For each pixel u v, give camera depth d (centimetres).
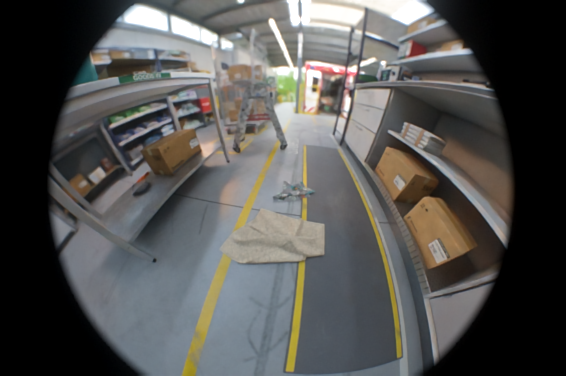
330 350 24.1
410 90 44.9
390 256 52.0
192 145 86.4
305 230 67.5
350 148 150.7
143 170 121.2
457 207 41.2
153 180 67.5
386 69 73.7
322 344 26.4
